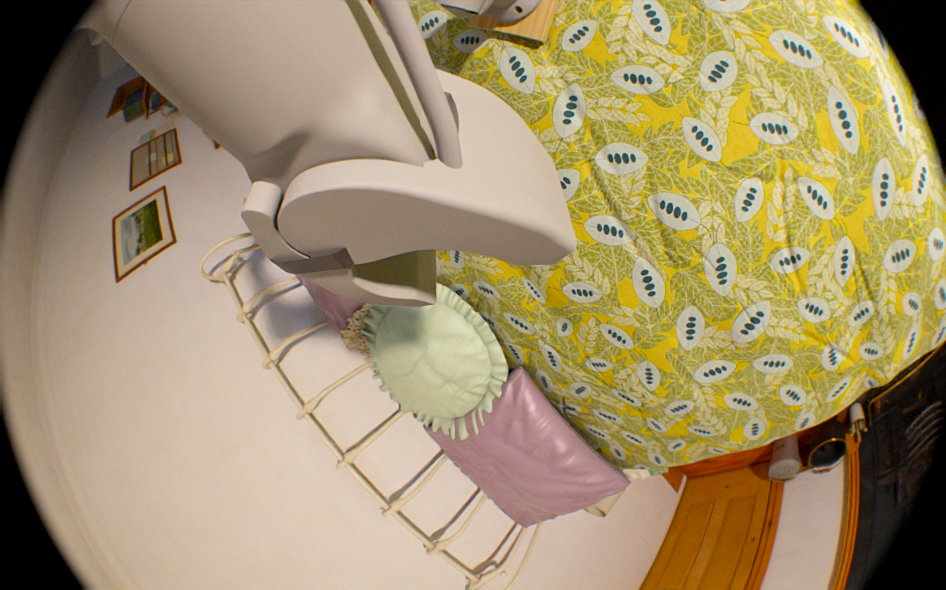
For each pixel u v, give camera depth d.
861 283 0.167
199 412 0.726
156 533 0.379
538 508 0.775
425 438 1.063
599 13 0.255
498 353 0.760
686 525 1.141
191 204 1.033
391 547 0.799
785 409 0.334
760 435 0.400
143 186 0.899
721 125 0.252
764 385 0.354
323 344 1.074
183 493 0.545
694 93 0.253
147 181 0.921
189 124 1.204
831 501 0.385
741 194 0.277
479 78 0.420
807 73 0.114
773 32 0.115
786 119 0.180
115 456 0.414
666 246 0.387
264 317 1.011
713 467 1.289
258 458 0.766
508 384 0.751
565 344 0.628
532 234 0.104
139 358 0.656
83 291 0.531
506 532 0.974
